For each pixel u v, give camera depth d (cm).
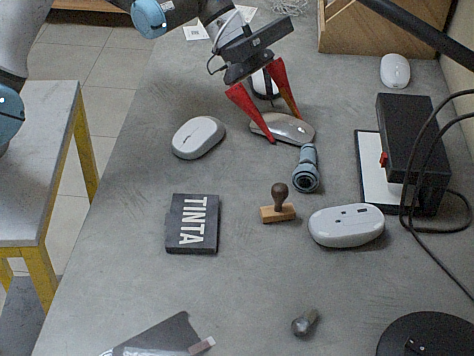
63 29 271.6
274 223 79.8
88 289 70.8
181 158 89.8
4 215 77.4
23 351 118.4
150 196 83.3
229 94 89.2
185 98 102.1
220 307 69.3
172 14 83.3
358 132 93.8
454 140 94.8
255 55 91.0
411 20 38.7
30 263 77.9
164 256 75.0
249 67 90.1
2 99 68.1
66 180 193.4
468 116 65.9
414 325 65.3
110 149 206.1
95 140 209.8
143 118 97.4
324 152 91.7
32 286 130.6
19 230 75.5
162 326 67.0
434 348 62.9
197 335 66.2
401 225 80.1
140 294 70.4
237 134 94.7
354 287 71.9
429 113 85.1
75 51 256.7
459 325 65.5
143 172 87.2
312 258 75.3
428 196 78.9
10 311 125.5
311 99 102.8
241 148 92.0
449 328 64.9
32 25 68.4
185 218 78.4
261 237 77.8
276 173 87.7
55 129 91.7
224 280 72.3
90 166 114.2
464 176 88.1
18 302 127.3
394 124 82.9
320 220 77.0
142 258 74.7
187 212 79.2
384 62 109.5
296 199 83.5
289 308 69.4
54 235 175.0
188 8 85.0
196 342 65.6
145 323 67.4
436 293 71.5
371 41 112.3
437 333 64.3
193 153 88.5
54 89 100.2
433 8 106.3
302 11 128.6
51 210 83.0
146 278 72.3
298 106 101.0
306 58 113.4
